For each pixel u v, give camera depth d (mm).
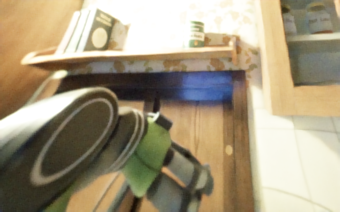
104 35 1005
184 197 274
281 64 584
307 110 520
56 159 198
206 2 1074
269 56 599
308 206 676
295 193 685
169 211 266
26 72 951
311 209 674
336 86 539
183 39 859
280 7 673
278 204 681
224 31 981
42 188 197
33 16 961
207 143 862
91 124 215
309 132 736
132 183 259
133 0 1151
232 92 849
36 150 192
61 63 971
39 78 985
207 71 887
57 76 1001
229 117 894
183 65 932
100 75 949
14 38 918
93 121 216
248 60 900
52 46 1019
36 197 196
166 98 972
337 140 720
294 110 524
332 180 689
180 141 881
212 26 1003
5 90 918
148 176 260
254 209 679
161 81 895
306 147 720
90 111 215
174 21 1048
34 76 971
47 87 965
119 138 239
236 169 714
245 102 807
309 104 526
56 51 952
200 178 287
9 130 211
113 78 933
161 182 268
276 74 573
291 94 543
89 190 864
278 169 706
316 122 747
